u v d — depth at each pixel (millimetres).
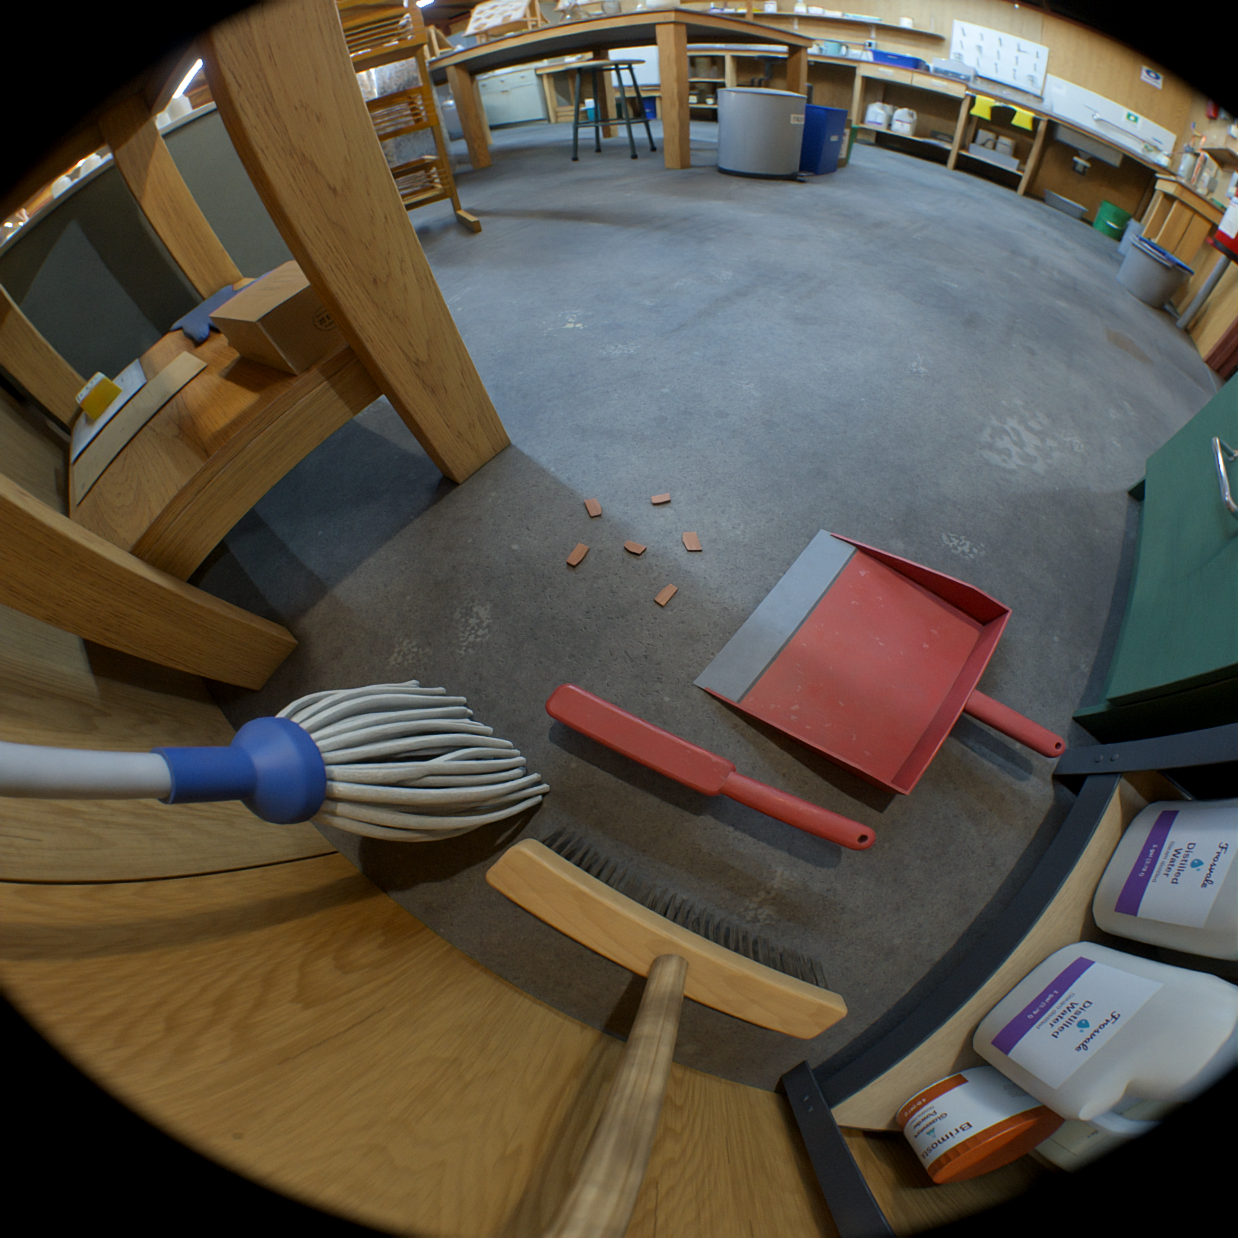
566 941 340
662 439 562
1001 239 964
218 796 149
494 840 384
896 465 536
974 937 309
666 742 362
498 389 619
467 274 808
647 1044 146
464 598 486
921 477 528
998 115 1141
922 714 413
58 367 306
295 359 310
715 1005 239
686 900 356
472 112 1109
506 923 348
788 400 585
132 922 104
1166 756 232
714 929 333
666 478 537
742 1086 243
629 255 796
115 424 349
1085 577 464
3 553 124
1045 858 291
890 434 557
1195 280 728
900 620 452
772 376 606
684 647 455
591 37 763
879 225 911
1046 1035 123
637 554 497
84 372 413
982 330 676
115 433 339
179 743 314
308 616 486
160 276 423
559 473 547
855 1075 197
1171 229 614
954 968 295
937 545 489
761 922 343
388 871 368
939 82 943
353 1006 176
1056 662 424
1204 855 146
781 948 329
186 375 360
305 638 474
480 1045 201
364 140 156
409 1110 95
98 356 422
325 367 332
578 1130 128
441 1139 76
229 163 317
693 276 742
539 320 693
